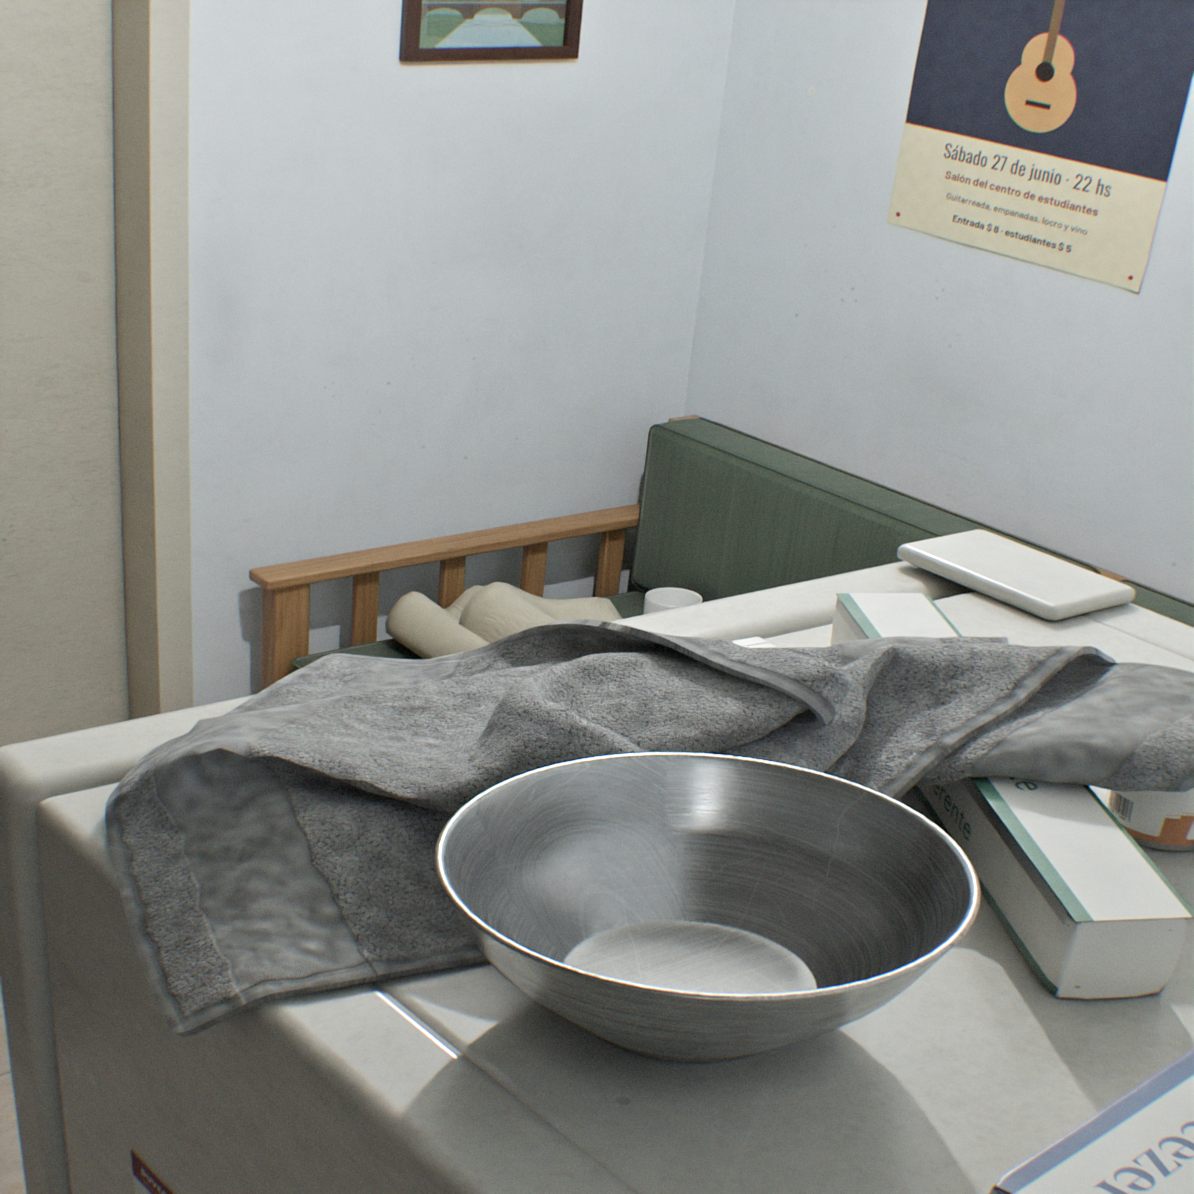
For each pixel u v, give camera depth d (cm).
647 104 315.9
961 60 282.1
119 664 325.1
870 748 79.4
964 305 295.2
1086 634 102.6
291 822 72.8
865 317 312.2
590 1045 65.4
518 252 316.2
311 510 318.4
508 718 75.0
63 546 308.1
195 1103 73.8
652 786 72.0
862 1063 65.2
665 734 77.0
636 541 346.6
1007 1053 66.2
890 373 311.2
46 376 292.1
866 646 86.8
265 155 282.4
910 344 306.1
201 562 311.2
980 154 284.4
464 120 298.2
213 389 297.0
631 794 71.9
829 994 57.8
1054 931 69.2
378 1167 62.2
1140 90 259.4
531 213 313.8
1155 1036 67.5
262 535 315.3
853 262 310.9
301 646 318.7
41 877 80.9
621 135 316.1
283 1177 68.9
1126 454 278.8
